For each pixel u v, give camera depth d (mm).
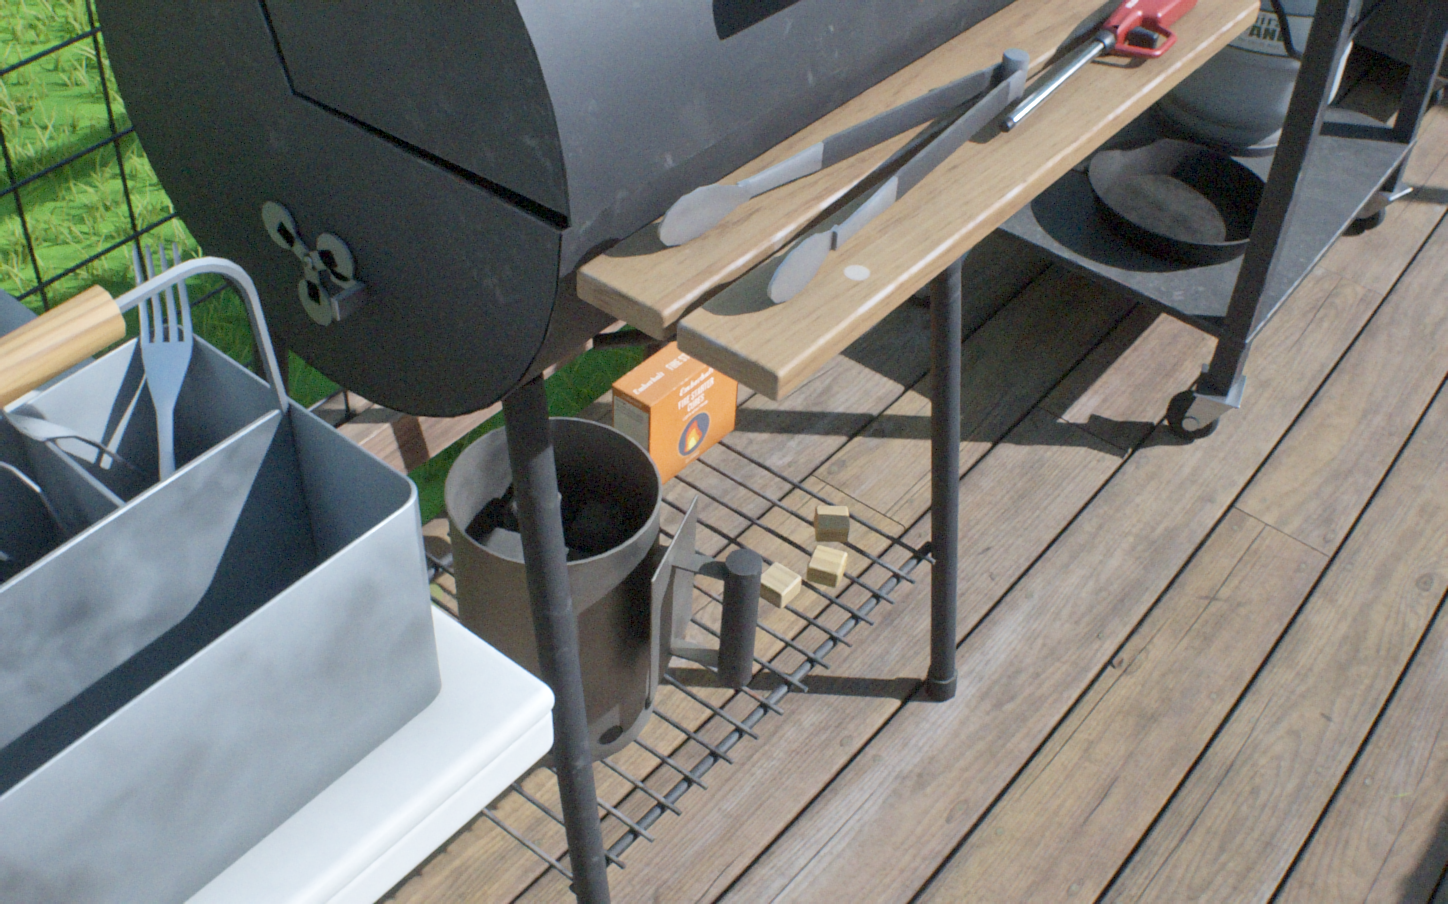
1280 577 1779
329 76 783
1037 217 1991
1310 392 2046
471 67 706
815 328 710
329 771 620
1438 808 1529
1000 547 1798
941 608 1534
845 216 781
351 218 841
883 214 784
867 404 1980
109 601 589
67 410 634
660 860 1460
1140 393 2024
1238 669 1669
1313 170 2134
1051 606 1730
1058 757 1571
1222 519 1851
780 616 1703
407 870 645
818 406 1973
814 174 810
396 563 591
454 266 801
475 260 786
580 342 845
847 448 1915
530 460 927
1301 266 1944
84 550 566
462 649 690
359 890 620
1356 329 2163
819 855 1472
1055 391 2018
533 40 670
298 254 893
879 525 1817
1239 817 1519
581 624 1162
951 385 1354
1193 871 1469
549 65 678
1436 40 2101
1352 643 1704
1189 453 1937
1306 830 1508
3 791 585
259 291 957
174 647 633
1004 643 1686
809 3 806
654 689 1226
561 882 1436
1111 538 1816
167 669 636
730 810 1507
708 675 1636
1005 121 836
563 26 681
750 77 787
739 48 772
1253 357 2096
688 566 1170
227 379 650
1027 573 1768
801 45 812
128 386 657
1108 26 925
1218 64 2020
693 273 738
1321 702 1637
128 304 528
